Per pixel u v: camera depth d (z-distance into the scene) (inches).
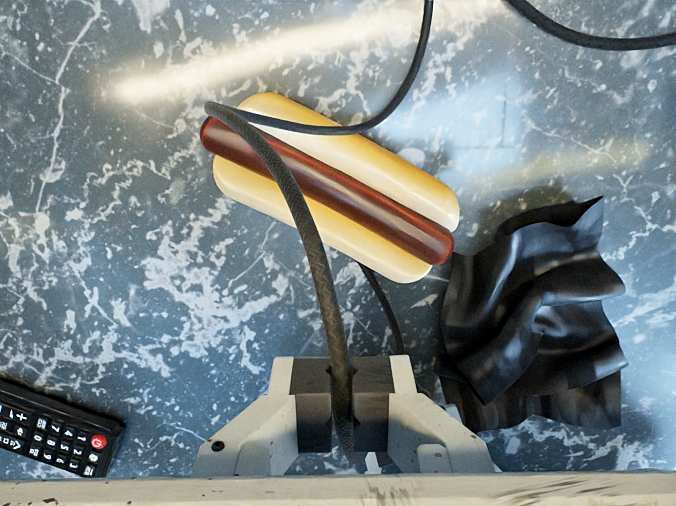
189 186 12.61
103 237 13.14
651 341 13.52
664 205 12.32
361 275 13.21
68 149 12.42
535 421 14.47
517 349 11.62
